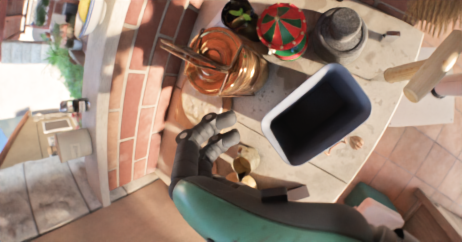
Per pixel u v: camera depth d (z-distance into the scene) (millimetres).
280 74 444
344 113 325
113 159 510
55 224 374
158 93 581
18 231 239
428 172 766
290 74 431
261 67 376
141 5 357
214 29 289
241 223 70
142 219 631
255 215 71
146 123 590
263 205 76
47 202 417
